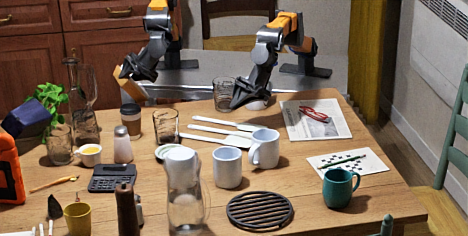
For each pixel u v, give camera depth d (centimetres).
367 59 400.6
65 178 227.0
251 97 251.9
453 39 327.8
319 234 211.1
